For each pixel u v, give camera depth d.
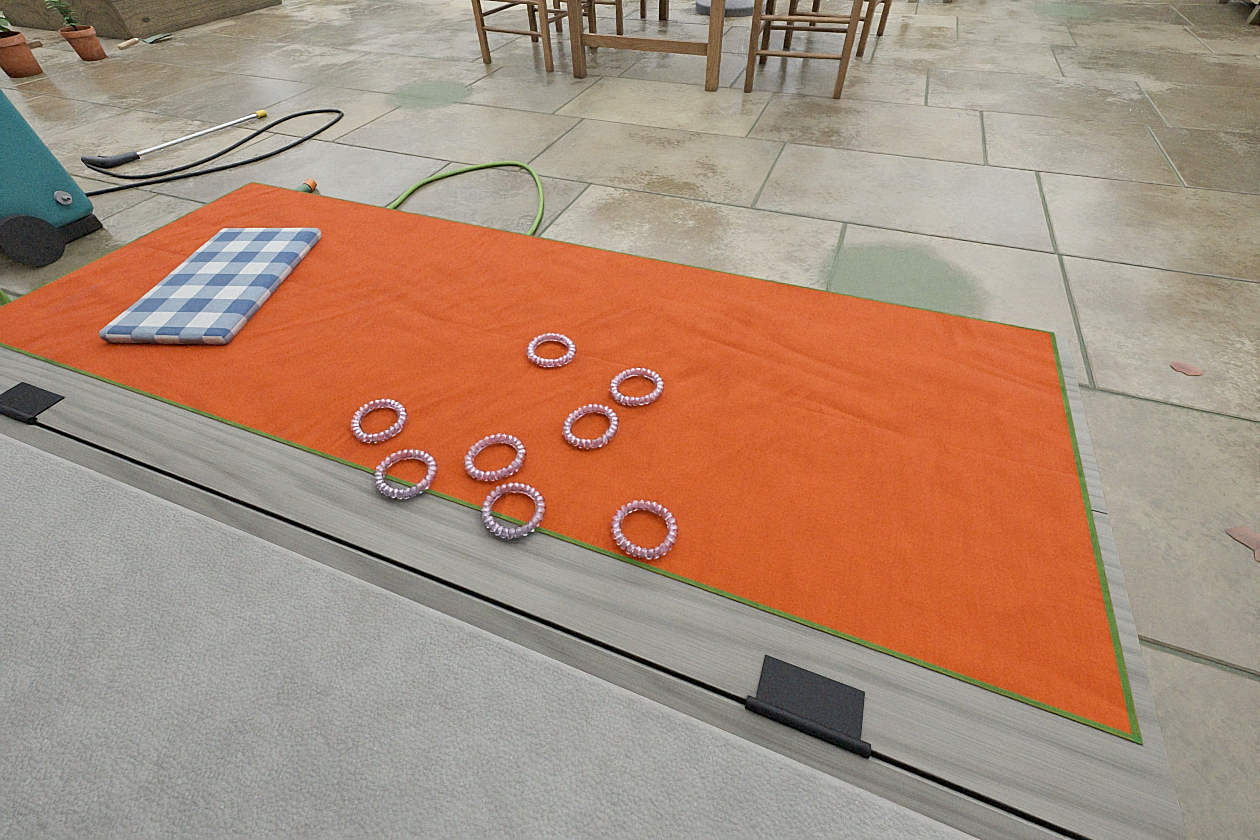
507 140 2.250
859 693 0.322
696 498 0.420
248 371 0.532
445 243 0.694
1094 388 1.203
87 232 1.753
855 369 0.516
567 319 0.580
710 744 0.213
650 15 3.730
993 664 0.333
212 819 0.200
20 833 0.199
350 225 0.731
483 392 0.505
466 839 0.194
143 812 0.202
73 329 0.583
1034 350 0.530
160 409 0.499
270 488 0.436
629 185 1.940
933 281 1.488
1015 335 0.546
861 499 0.416
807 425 0.469
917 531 0.396
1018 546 0.387
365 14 3.902
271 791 0.206
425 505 0.421
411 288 0.626
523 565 0.385
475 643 0.241
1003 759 0.300
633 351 0.541
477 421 0.480
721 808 0.199
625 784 0.204
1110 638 0.342
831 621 0.352
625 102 2.541
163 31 3.564
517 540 0.399
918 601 0.360
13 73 2.919
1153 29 3.154
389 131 2.342
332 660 0.238
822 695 0.322
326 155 2.174
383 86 2.769
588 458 0.449
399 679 0.232
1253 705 0.767
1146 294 1.426
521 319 0.581
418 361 0.537
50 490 0.304
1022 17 3.435
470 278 0.638
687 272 0.637
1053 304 1.406
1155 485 1.019
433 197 1.904
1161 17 3.329
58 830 0.200
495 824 0.197
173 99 2.671
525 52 3.158
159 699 0.229
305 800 0.203
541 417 0.482
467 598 0.369
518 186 1.952
